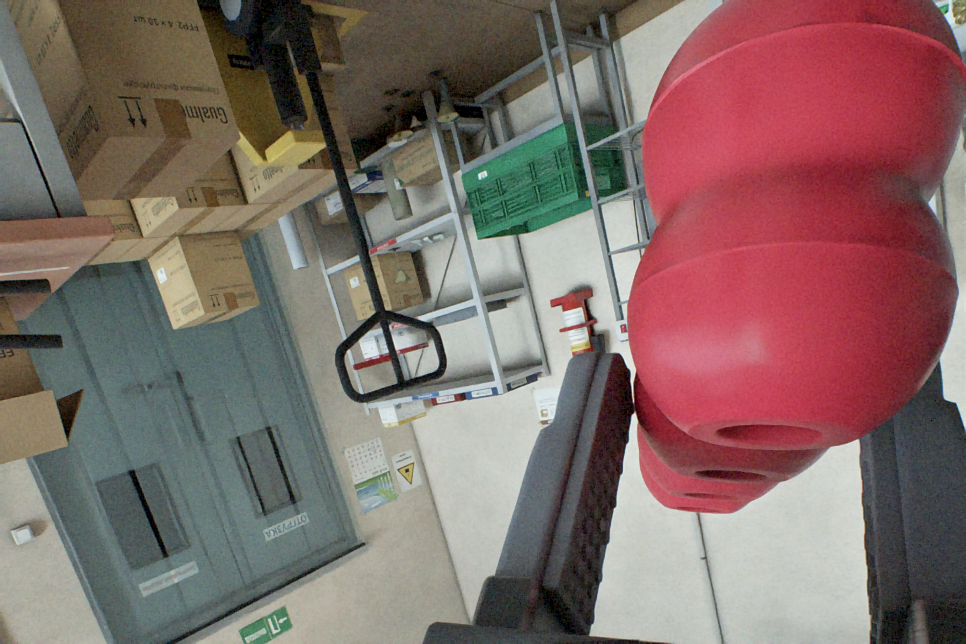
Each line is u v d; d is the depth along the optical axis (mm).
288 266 3870
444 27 2416
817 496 2843
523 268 3423
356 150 3383
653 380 90
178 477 3464
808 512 2894
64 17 1080
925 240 74
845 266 72
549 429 125
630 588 3728
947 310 77
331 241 4087
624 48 2728
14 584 2881
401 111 3155
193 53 1226
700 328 79
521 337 3621
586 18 2666
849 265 72
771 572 3112
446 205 3648
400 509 4432
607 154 2800
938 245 75
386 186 3430
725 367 79
